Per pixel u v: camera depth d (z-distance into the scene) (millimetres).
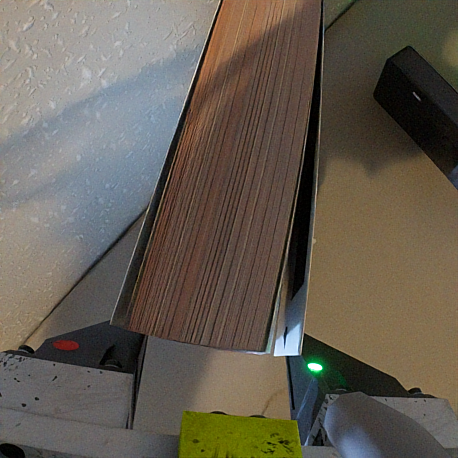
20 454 102
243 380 350
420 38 428
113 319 140
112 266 380
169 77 289
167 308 139
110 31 217
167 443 110
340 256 373
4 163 219
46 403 114
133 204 374
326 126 405
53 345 142
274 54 162
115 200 345
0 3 156
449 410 134
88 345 148
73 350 141
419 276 365
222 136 154
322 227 381
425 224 376
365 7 441
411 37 429
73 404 116
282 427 108
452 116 335
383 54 424
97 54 221
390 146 397
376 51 425
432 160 389
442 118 340
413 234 375
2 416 106
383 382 152
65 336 151
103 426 110
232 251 143
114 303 372
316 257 374
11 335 348
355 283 366
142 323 138
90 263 383
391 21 435
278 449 102
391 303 360
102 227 357
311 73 159
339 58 425
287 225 145
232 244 144
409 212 380
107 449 105
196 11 261
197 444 100
